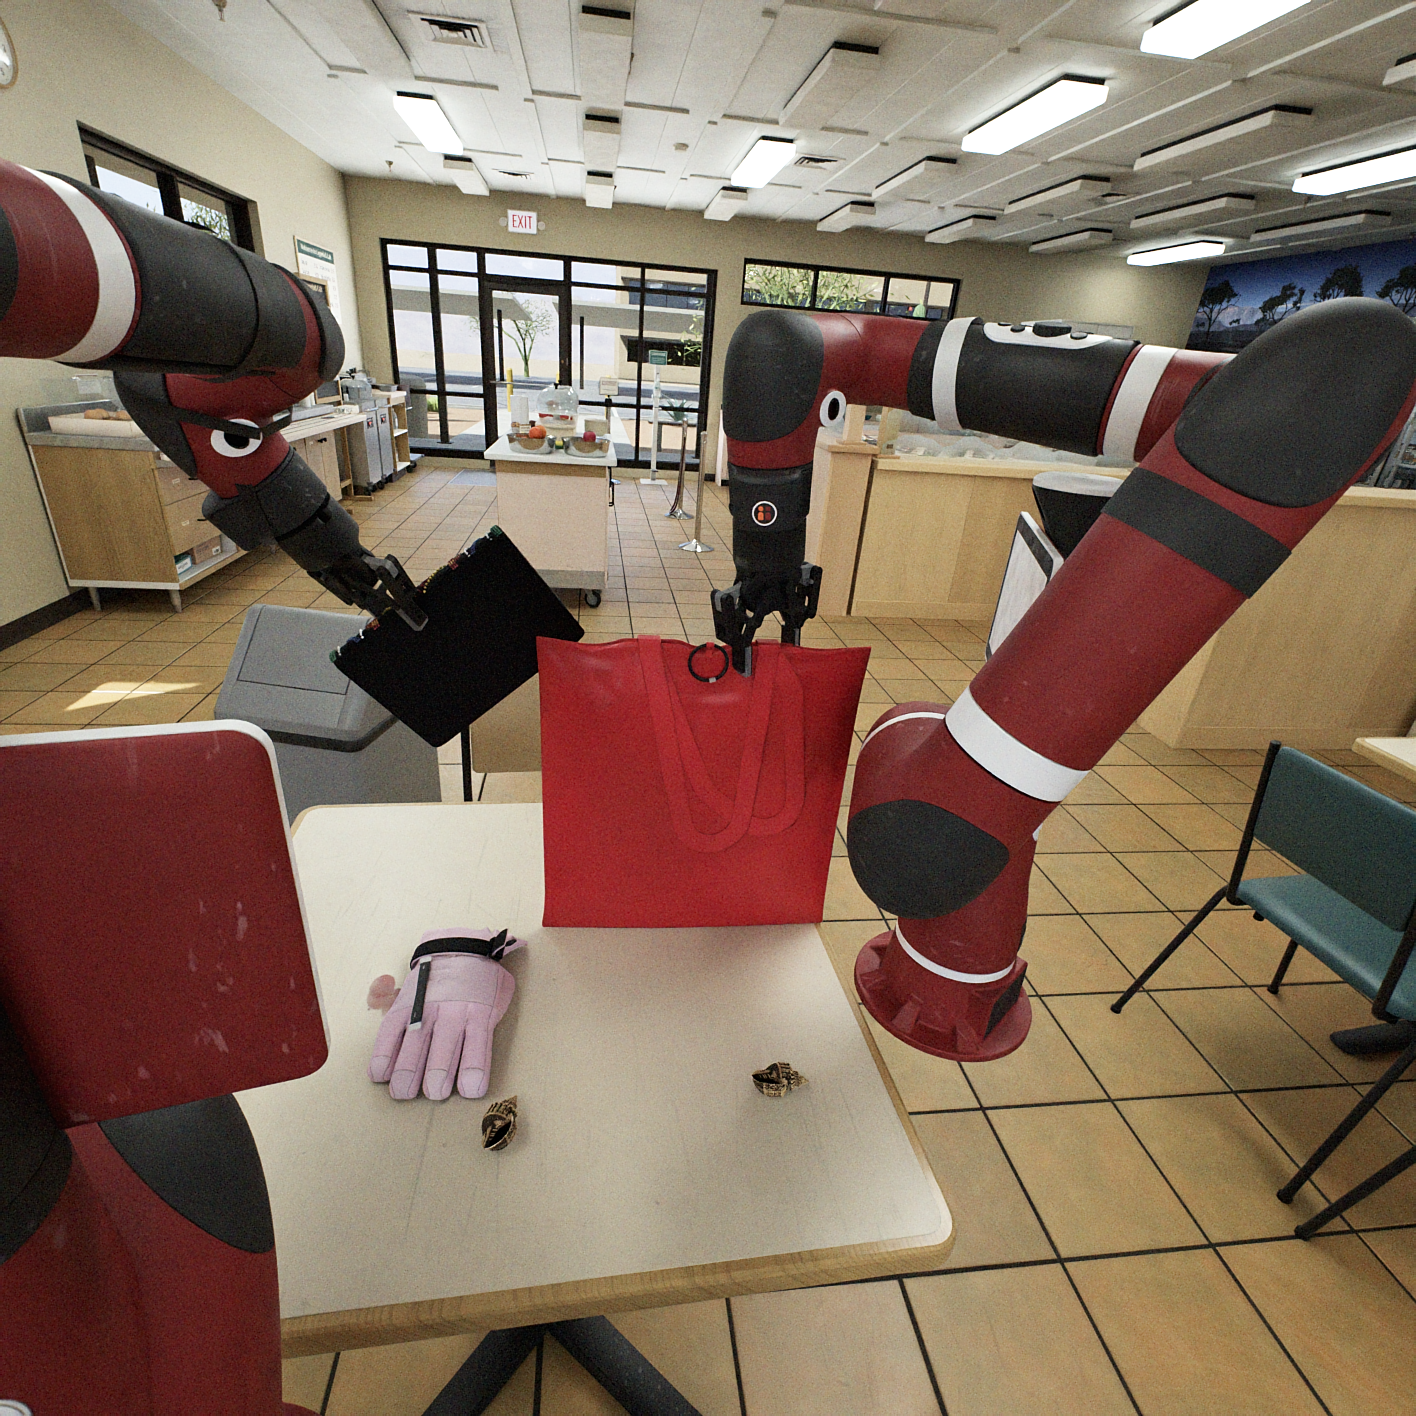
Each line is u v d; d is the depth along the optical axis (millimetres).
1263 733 3436
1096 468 4971
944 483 4626
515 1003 864
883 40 3914
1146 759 3293
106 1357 290
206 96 5289
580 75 4457
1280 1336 1284
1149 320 9902
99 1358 287
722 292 9158
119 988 263
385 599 840
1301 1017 1962
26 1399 264
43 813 231
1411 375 418
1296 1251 1416
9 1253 250
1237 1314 1311
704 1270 624
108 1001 264
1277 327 446
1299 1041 1887
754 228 8906
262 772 252
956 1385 1190
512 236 8651
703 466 6107
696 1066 804
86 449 3655
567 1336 1179
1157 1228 1437
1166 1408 1182
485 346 9200
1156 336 10002
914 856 589
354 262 8577
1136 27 3567
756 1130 741
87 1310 281
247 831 256
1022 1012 892
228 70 5151
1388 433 433
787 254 9065
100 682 3256
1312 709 3420
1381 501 2960
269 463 704
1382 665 3352
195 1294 335
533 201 8530
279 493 719
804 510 729
